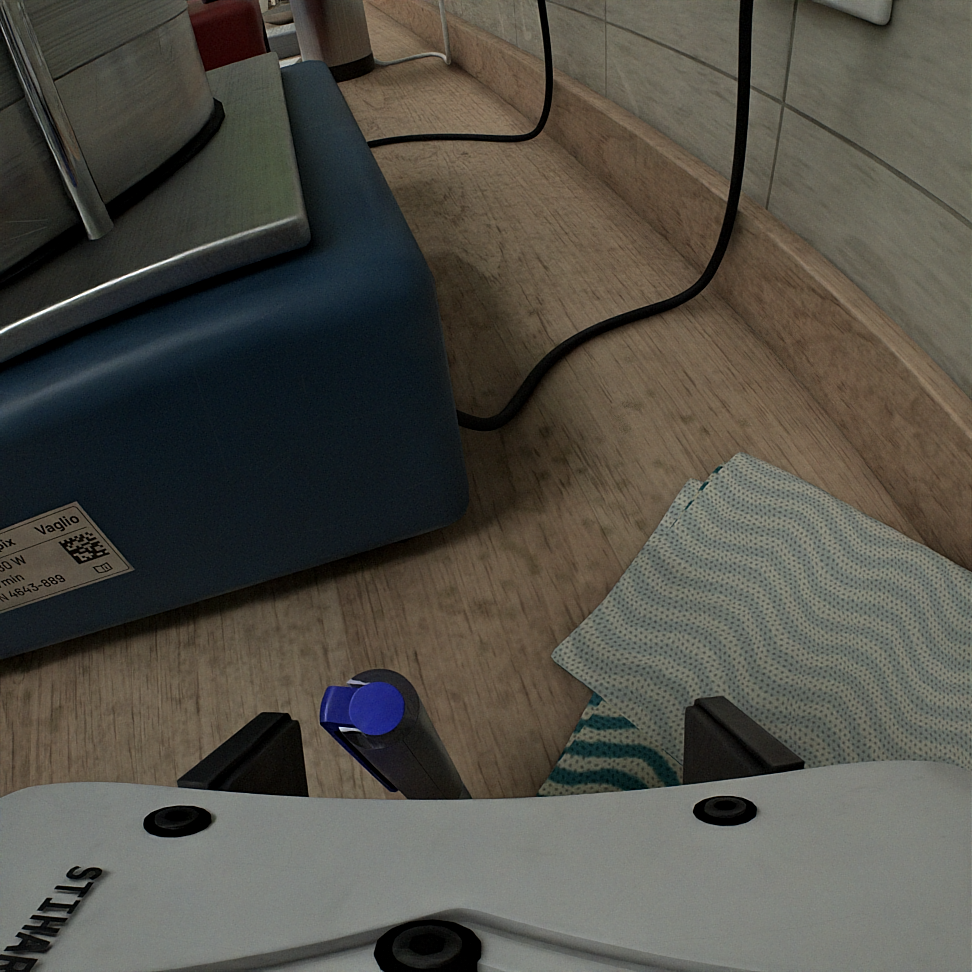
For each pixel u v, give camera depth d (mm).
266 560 226
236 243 155
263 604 252
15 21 110
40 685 233
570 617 238
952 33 150
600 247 389
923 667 199
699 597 227
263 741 102
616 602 234
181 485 186
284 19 1071
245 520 207
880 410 247
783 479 252
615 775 195
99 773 209
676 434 288
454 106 585
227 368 161
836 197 250
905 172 204
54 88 131
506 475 280
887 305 244
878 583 217
